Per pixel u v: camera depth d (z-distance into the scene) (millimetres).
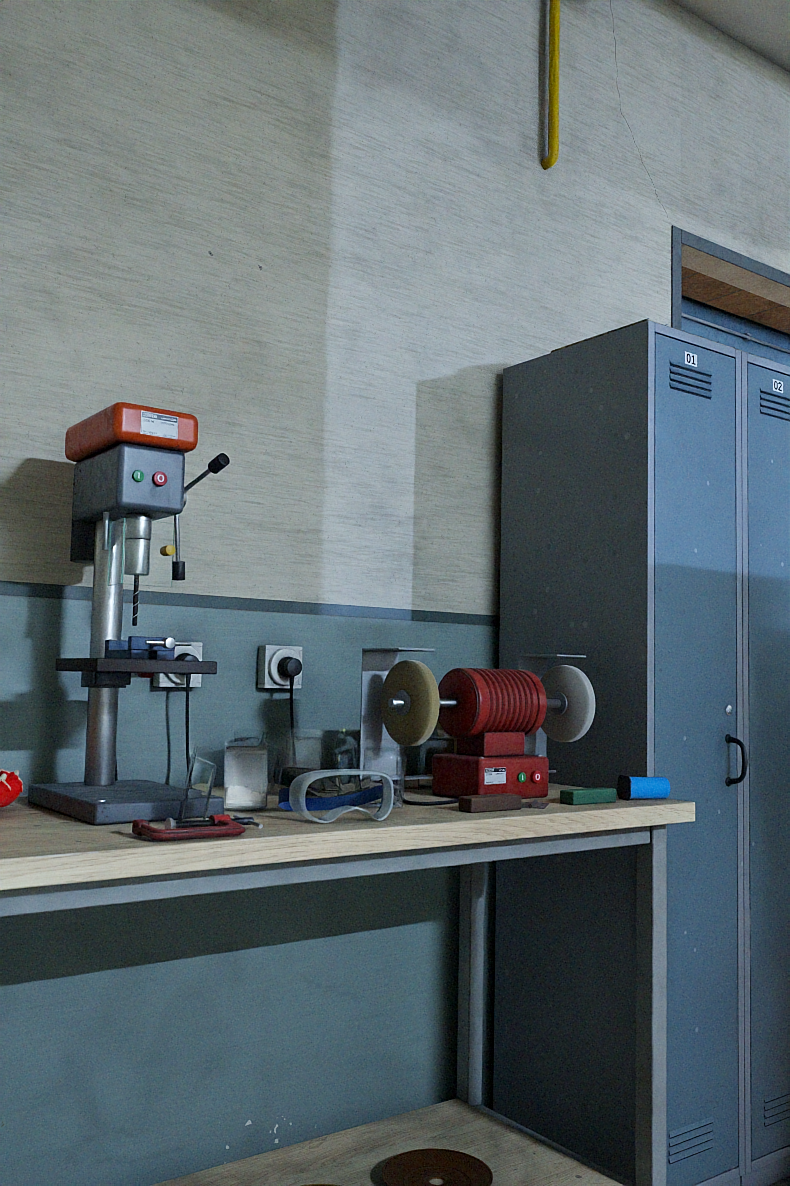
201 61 2074
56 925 1821
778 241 3233
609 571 2171
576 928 2181
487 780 1830
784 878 2308
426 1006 2285
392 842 1496
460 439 2425
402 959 2254
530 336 2577
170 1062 1931
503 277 2533
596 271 2732
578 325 2681
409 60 2392
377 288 2305
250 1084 2025
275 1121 2053
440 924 2320
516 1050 2300
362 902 2200
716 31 3097
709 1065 2125
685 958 2097
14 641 1802
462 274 2455
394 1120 2144
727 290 3290
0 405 1809
